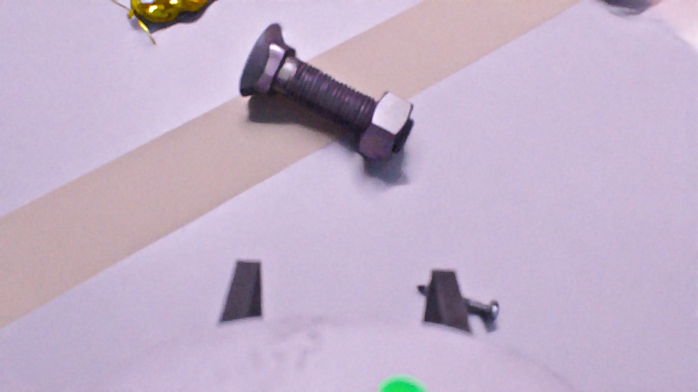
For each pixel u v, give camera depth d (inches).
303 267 6.74
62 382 6.07
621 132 7.81
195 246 6.70
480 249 7.04
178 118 7.24
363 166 7.26
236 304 3.13
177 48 7.59
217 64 7.56
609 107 7.93
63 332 6.24
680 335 6.91
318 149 7.28
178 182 6.94
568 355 6.69
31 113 7.07
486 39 8.11
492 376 2.11
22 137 6.96
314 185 7.11
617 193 7.48
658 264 7.20
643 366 6.74
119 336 6.28
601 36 8.34
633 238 7.29
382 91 7.66
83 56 7.41
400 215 7.09
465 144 7.51
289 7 7.98
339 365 2.01
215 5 7.87
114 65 7.41
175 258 6.63
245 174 7.06
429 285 3.55
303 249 6.82
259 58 6.57
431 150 7.44
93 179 6.85
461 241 7.05
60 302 6.34
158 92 7.34
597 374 6.65
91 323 6.30
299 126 7.36
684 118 7.99
